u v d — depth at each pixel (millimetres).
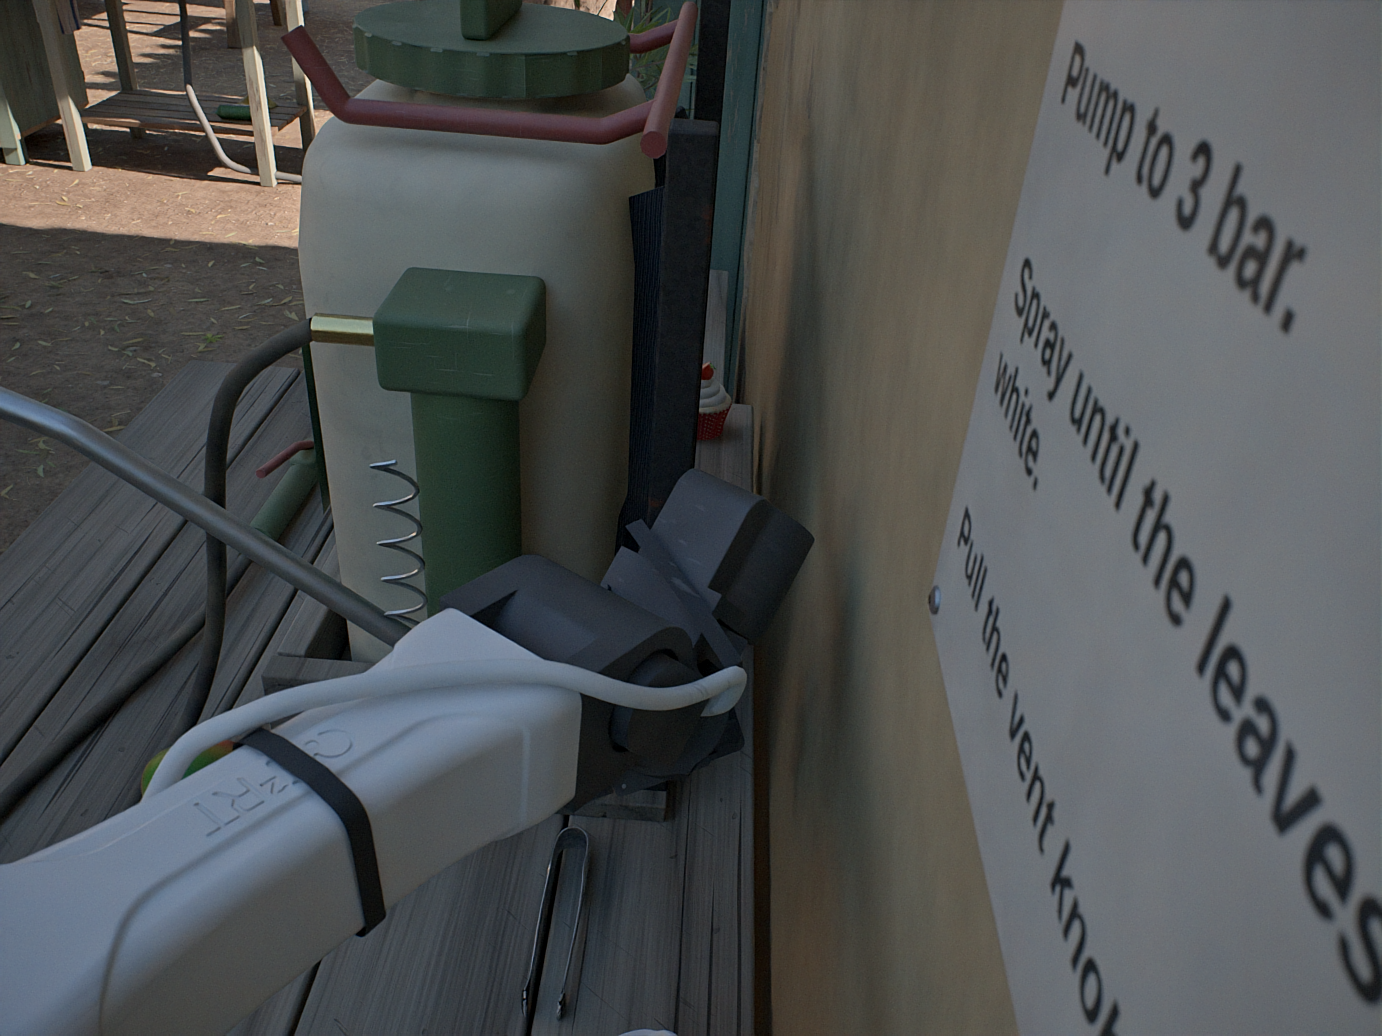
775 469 1030
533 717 351
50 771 779
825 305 702
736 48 2415
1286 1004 108
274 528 999
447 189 622
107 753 797
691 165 548
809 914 543
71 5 4103
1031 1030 181
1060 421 191
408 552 639
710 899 730
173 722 826
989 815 214
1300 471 114
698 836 773
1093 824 161
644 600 449
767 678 927
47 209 3755
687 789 808
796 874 608
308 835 298
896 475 408
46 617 913
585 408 700
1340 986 100
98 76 5223
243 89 5218
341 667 778
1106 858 156
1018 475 213
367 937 688
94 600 935
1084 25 195
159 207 3841
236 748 328
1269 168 125
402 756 325
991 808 213
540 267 638
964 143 337
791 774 679
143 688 853
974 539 242
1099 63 185
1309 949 105
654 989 673
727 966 690
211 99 4351
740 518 447
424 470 640
